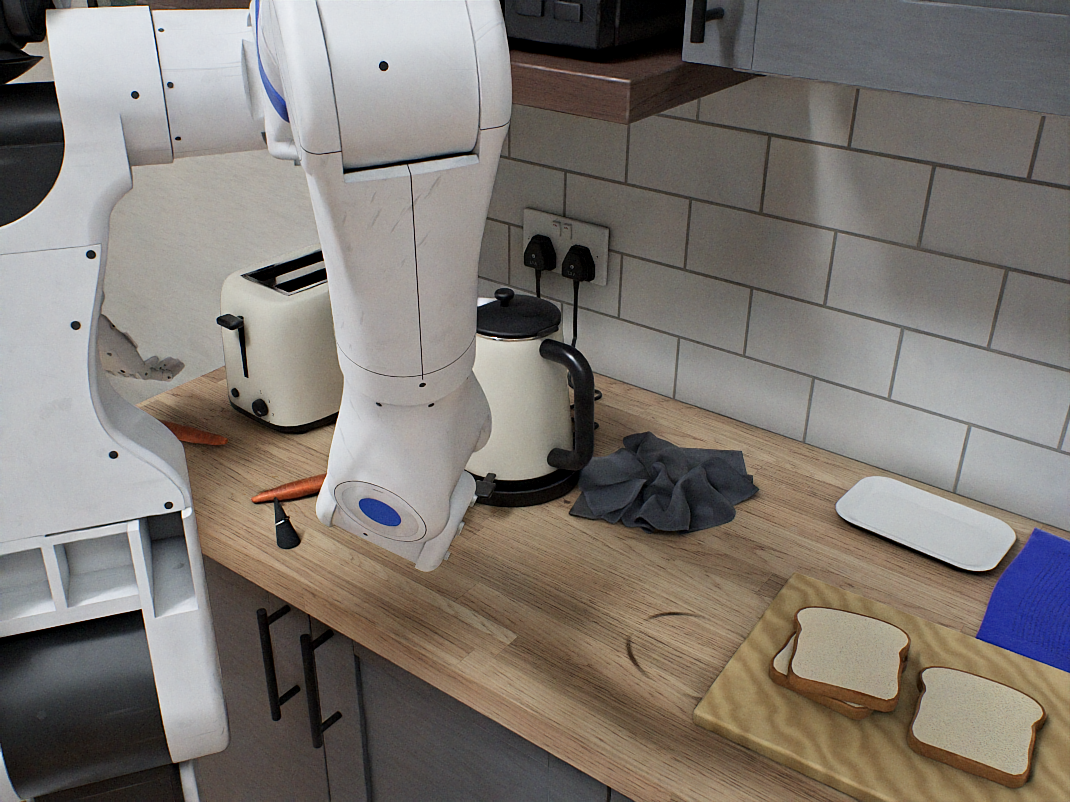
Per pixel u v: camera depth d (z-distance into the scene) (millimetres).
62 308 697
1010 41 801
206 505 1280
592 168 1462
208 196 2028
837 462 1385
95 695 777
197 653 790
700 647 1070
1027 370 1210
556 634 1084
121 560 820
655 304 1486
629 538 1232
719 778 924
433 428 622
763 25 910
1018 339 1203
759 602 1133
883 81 867
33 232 675
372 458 639
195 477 1334
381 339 553
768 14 904
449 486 660
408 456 630
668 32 1078
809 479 1348
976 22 810
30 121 672
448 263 520
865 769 912
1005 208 1158
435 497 655
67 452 730
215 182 1999
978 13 806
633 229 1460
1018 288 1182
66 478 736
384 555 1197
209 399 1513
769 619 1082
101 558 814
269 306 1349
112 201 689
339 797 1374
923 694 973
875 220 1250
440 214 492
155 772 865
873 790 893
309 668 1210
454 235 507
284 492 1282
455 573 1170
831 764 916
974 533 1238
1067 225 1127
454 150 477
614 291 1520
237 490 1309
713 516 1266
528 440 1260
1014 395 1230
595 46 984
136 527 755
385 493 658
